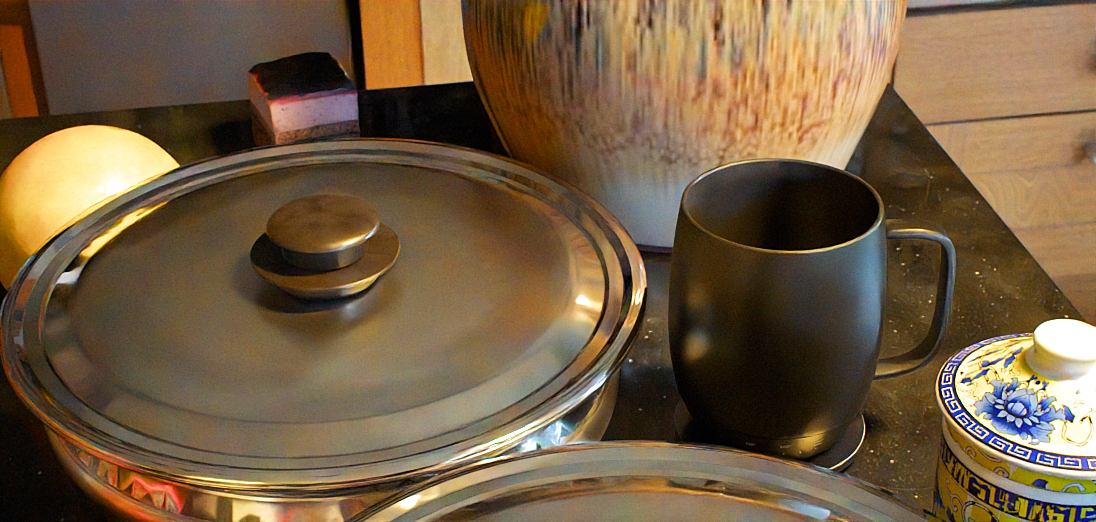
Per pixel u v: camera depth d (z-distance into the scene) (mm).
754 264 640
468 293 682
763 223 724
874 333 671
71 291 690
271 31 2050
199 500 615
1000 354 550
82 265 709
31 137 1029
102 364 641
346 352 645
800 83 802
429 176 775
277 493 608
